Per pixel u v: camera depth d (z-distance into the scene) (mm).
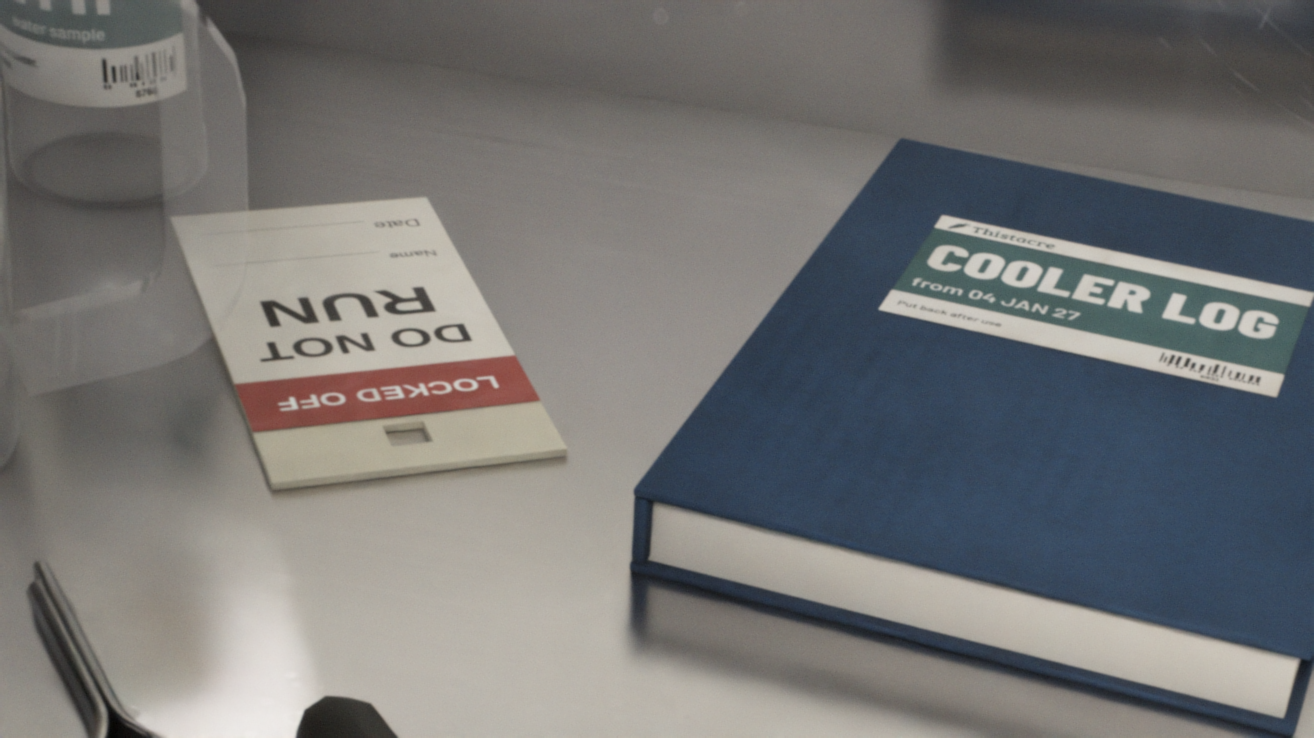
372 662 533
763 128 774
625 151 753
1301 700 543
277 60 788
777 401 592
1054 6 744
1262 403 609
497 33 784
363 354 636
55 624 524
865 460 573
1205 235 683
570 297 674
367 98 770
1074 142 765
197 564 558
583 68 784
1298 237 687
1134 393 608
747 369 604
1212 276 663
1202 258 672
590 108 777
